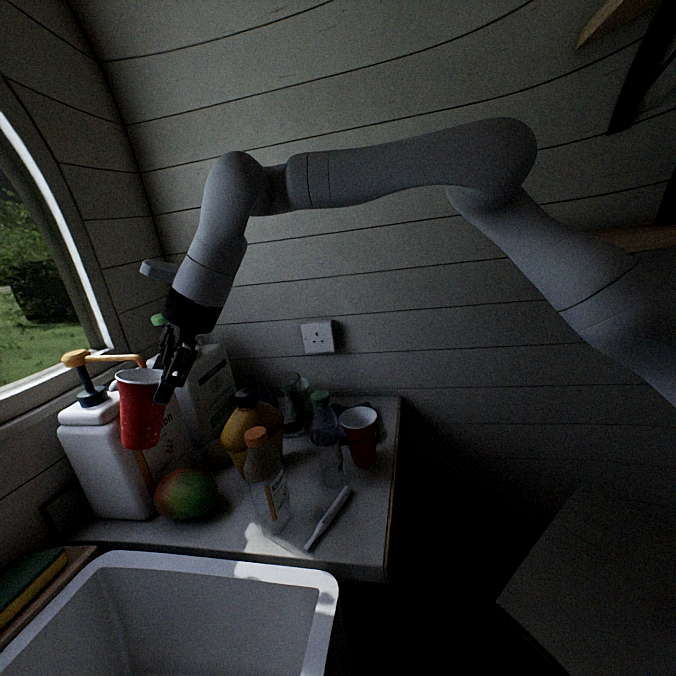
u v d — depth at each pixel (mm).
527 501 1047
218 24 783
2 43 718
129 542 658
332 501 677
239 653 620
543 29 682
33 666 566
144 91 863
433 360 952
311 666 441
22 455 646
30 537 665
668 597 558
